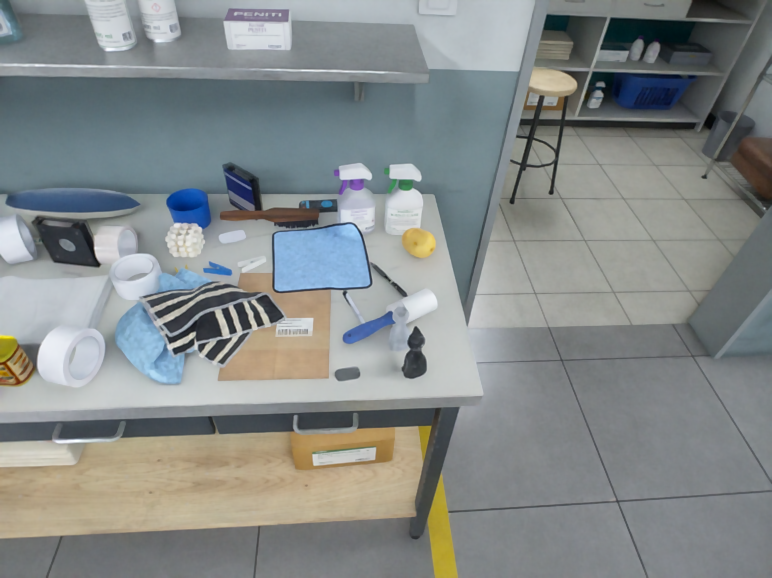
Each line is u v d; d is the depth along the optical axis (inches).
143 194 53.08
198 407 35.48
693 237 109.33
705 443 72.95
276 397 36.18
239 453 58.91
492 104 49.48
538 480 67.56
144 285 41.50
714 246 107.40
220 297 40.26
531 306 91.26
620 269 100.13
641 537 62.83
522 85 47.93
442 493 65.56
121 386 36.10
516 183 111.52
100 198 48.27
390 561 59.33
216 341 38.53
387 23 43.43
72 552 58.01
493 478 67.42
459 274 65.99
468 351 40.21
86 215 48.59
